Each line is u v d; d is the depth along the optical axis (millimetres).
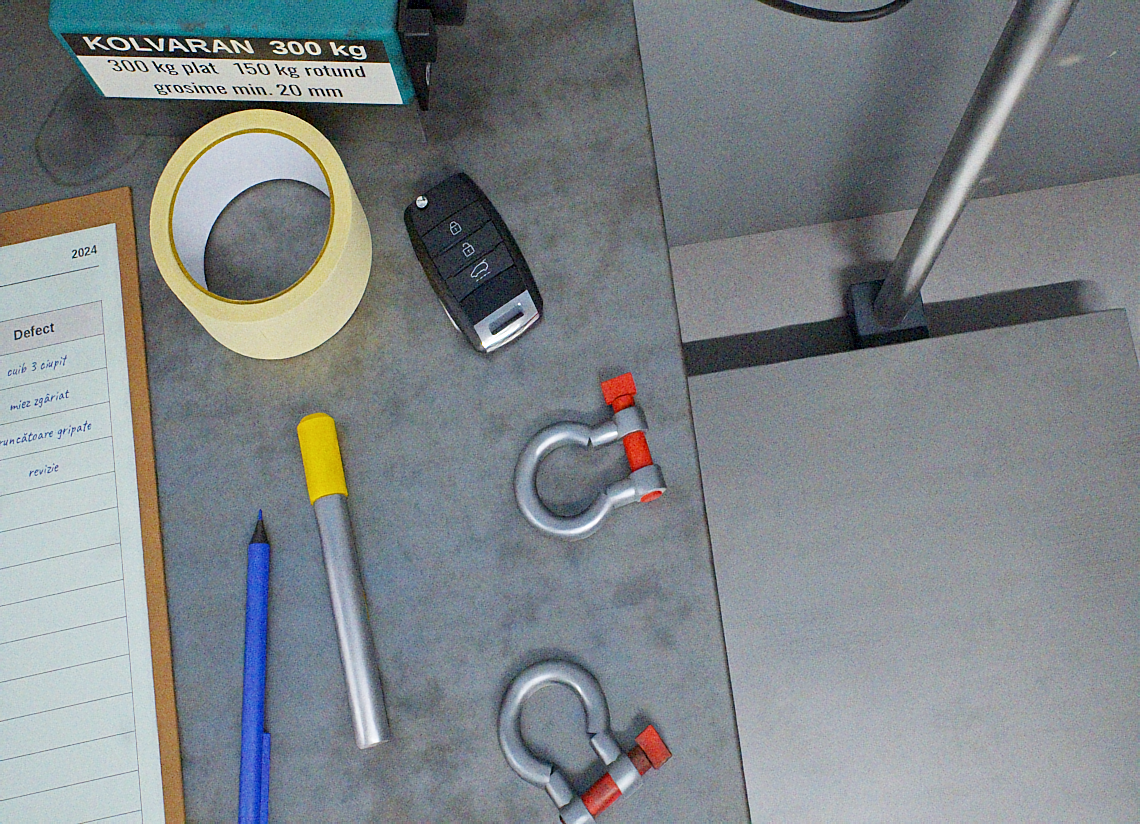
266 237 669
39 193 679
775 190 1461
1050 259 1554
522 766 590
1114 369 1419
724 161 1376
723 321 1546
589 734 604
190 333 657
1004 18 1194
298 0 591
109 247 666
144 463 639
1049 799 1312
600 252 662
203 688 614
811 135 1351
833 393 1421
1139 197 1570
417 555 627
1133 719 1329
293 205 673
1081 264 1551
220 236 670
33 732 607
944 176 1153
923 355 1429
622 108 681
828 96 1279
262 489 637
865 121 1340
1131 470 1391
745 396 1423
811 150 1382
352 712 598
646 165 673
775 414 1417
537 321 654
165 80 631
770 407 1419
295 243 668
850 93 1281
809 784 1322
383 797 600
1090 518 1380
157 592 623
